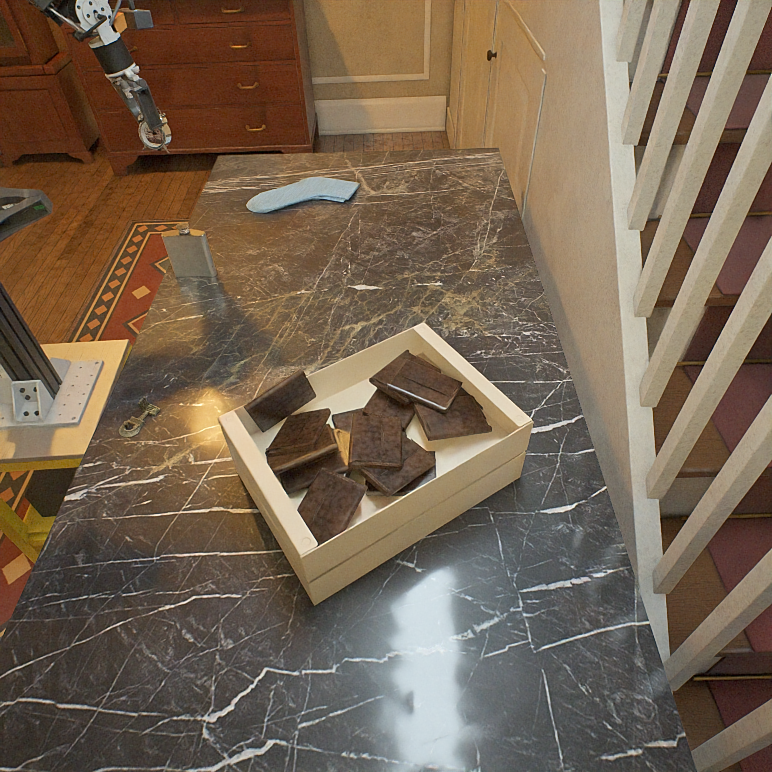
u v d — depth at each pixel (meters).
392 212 1.416
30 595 0.760
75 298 2.388
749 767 1.027
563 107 1.266
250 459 0.736
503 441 0.754
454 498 0.776
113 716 0.657
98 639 0.718
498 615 0.724
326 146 3.333
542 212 1.474
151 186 3.055
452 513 0.803
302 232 1.364
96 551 0.802
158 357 1.075
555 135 1.330
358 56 3.165
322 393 0.882
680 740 0.624
